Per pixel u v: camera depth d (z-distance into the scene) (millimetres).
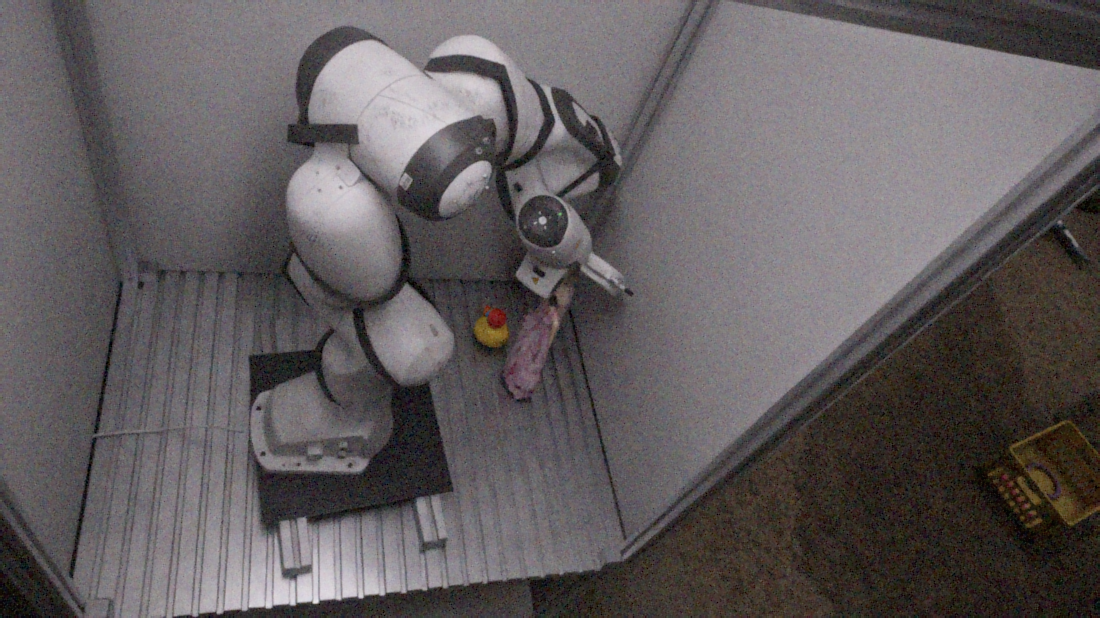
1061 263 3728
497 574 1198
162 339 1267
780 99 925
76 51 948
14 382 793
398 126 656
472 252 1468
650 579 2087
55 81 910
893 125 753
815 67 865
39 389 877
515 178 1037
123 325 1261
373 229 729
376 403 1093
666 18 1099
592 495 1332
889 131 758
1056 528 2500
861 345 756
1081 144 549
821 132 853
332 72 678
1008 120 634
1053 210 584
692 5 1075
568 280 1327
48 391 912
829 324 834
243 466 1181
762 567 2223
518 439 1368
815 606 2198
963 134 675
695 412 1096
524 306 1558
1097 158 536
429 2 1007
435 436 1259
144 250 1296
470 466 1309
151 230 1260
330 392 1069
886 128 761
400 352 908
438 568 1176
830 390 797
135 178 1162
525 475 1330
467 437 1340
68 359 996
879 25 397
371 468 1193
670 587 2091
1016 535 2588
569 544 1264
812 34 872
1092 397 2872
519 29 1068
